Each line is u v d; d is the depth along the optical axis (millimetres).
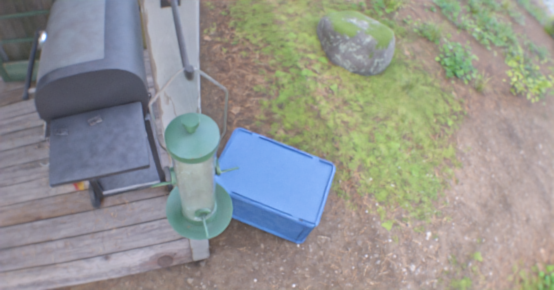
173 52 569
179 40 394
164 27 518
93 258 1721
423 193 2234
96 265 1704
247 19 2957
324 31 2769
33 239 1703
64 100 1135
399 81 2802
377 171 2281
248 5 3080
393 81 2787
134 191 1975
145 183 1923
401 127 2524
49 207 1826
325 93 2595
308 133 2369
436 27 3234
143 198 1960
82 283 1635
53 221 1786
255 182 1764
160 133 2214
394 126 2519
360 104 2585
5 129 2049
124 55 1164
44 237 1724
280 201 1725
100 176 1108
